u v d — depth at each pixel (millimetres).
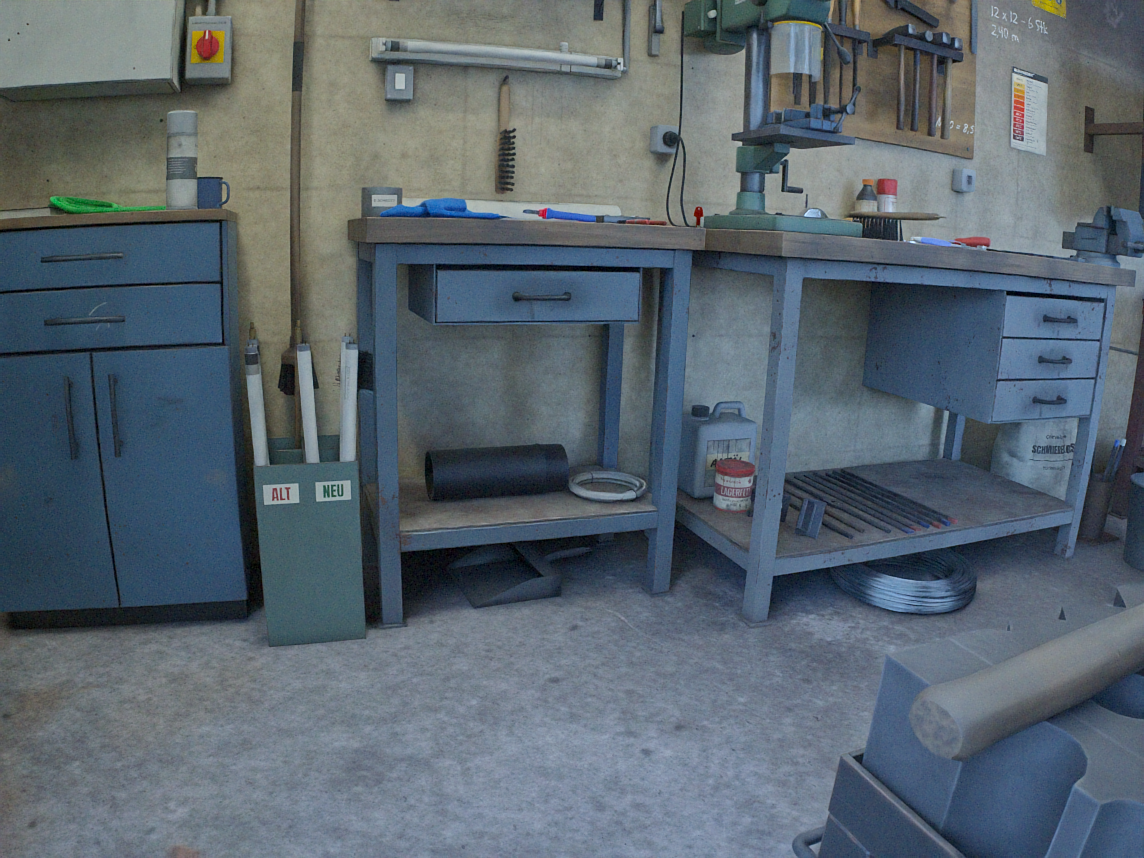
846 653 1685
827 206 2363
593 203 2129
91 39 1477
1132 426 2493
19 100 1585
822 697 1514
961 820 341
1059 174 2667
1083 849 261
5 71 1428
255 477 1550
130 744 1254
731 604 1927
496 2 1919
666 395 1853
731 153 2222
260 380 1604
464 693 1514
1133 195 2844
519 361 2167
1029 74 2514
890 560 2155
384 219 1541
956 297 2021
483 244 1640
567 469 1968
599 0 1993
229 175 1819
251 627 1716
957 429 2626
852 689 1539
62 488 1518
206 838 1057
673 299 1801
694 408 2186
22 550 1513
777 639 1753
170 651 1580
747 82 1914
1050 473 2526
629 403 2300
